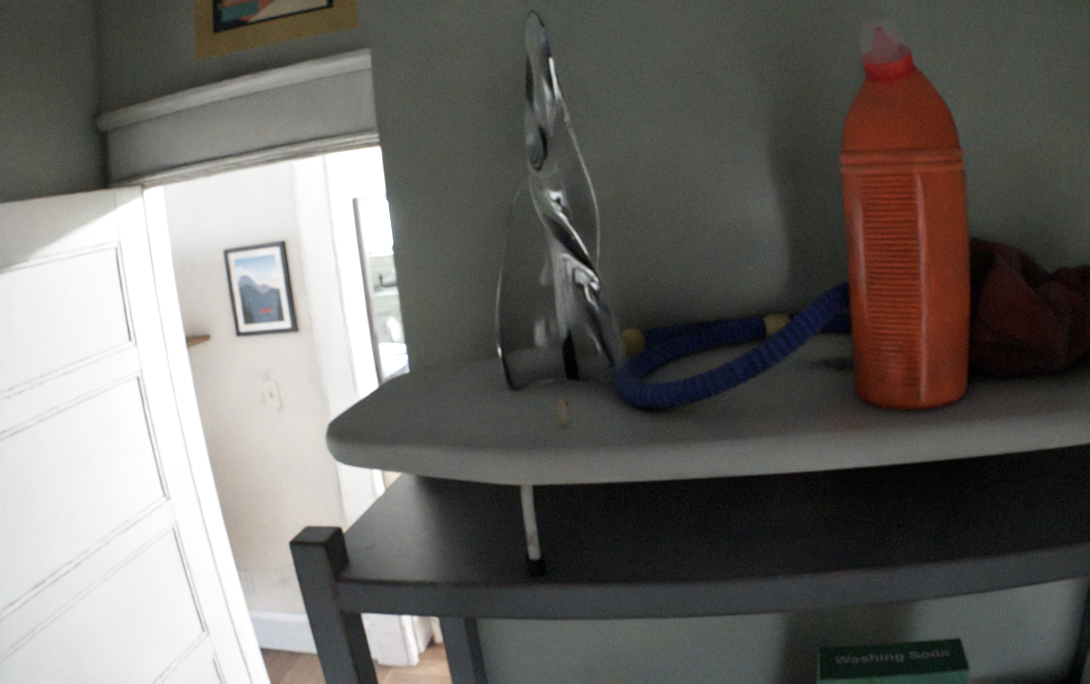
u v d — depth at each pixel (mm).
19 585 1213
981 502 568
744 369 521
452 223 804
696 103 739
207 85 1584
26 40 1415
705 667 859
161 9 1613
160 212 1835
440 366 779
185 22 1610
